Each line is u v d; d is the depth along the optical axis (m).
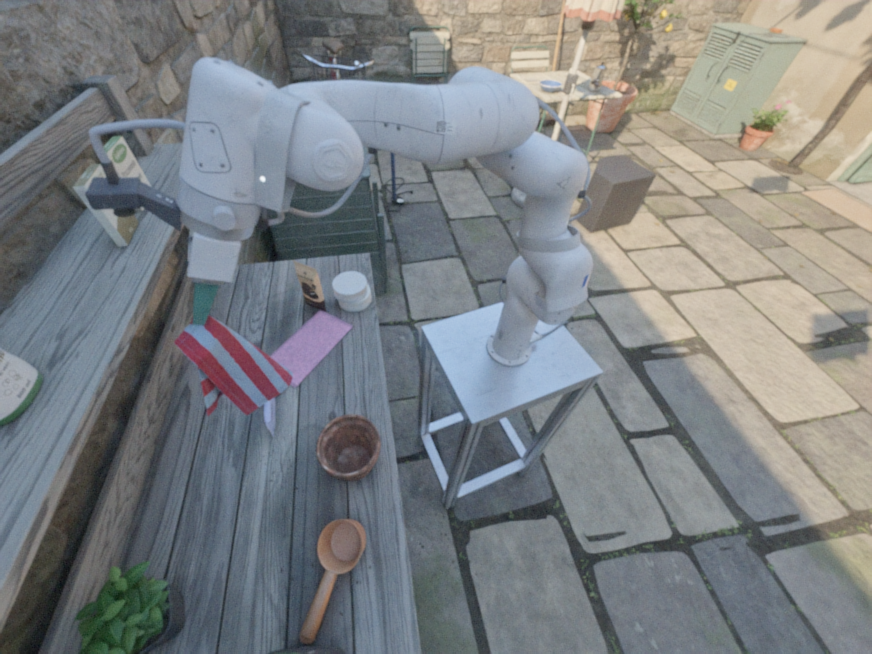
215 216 0.323
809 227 2.962
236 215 0.346
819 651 1.228
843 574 1.374
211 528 0.702
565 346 1.013
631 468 1.625
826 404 1.864
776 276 2.538
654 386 1.915
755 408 1.841
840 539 1.454
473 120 0.409
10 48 0.613
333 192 1.799
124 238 0.628
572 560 1.387
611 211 2.731
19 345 0.487
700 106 4.240
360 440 0.799
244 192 0.336
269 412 0.810
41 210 0.636
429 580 1.335
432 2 3.481
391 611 0.625
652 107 4.661
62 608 0.550
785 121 3.777
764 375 1.975
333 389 0.913
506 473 1.464
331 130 0.329
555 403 1.835
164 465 0.780
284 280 1.178
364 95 0.421
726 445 1.706
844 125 3.330
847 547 1.435
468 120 0.406
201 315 0.431
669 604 1.303
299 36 3.504
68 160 0.646
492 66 3.993
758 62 3.595
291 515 0.721
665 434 1.737
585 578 1.350
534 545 1.417
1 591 0.315
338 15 3.438
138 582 0.545
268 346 0.998
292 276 1.192
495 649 1.213
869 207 3.189
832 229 2.946
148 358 0.892
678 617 1.279
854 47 3.205
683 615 1.283
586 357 0.989
